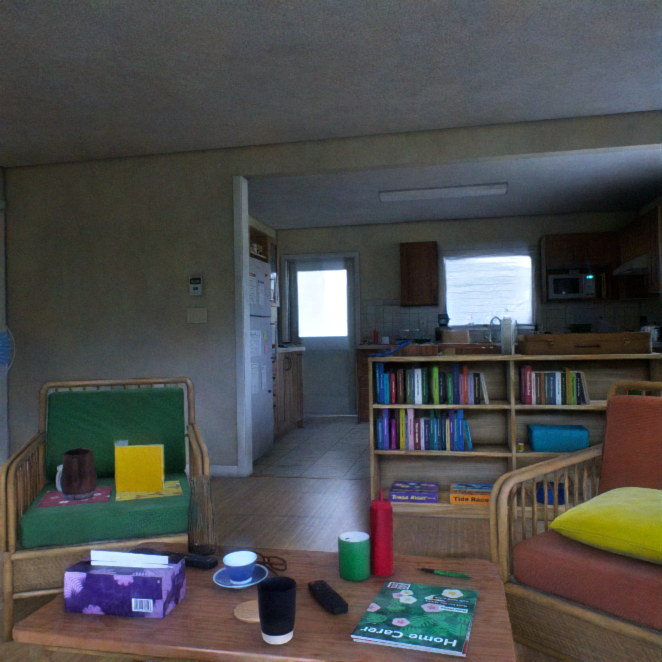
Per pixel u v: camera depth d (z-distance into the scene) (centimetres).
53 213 481.0
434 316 751.2
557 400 329.0
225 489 412.1
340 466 478.5
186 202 457.3
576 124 399.7
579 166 520.0
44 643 121.0
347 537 150.8
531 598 168.6
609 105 380.7
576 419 350.6
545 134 403.8
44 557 211.6
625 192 620.4
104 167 471.8
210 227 453.2
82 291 475.2
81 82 332.5
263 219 727.7
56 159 472.2
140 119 390.2
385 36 287.9
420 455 369.2
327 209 677.4
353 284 783.4
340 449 550.6
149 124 399.6
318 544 299.3
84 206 475.3
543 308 724.5
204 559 155.8
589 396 349.2
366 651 112.0
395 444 347.1
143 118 388.6
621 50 306.3
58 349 479.4
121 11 261.5
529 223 729.0
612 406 212.2
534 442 333.2
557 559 164.8
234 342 448.7
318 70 323.4
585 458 206.4
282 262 791.6
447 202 652.8
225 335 450.2
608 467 207.4
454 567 151.7
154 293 462.4
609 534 160.3
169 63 311.8
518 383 357.5
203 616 127.4
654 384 212.8
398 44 296.1
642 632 146.1
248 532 319.8
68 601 130.3
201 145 445.1
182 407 282.7
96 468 264.9
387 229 764.7
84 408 270.9
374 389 355.4
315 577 147.1
